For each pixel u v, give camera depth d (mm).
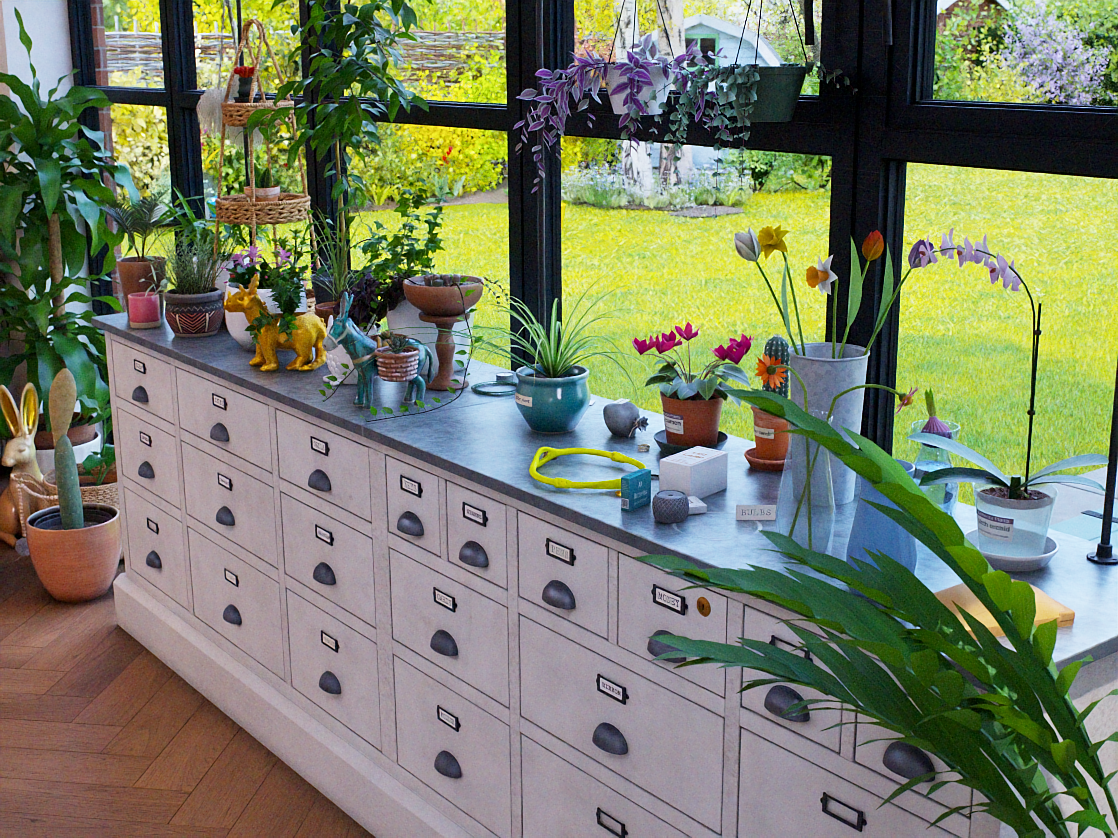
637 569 2189
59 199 4938
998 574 1300
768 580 1346
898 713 1513
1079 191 16440
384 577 2833
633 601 2209
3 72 5090
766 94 2327
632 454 2541
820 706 1920
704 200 15006
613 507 2253
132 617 3982
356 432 2770
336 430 2896
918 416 6587
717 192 15297
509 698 2541
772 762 2014
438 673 2723
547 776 2480
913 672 1357
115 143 14105
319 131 3364
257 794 3159
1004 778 1691
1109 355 7892
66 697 3633
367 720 2994
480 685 2609
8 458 4634
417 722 2822
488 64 18041
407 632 2795
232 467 3341
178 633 3714
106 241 5003
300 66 14954
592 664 2321
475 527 2537
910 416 6632
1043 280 10345
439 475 2605
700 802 2156
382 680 2909
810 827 1972
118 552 4294
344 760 3047
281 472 3133
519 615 2474
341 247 3517
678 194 14738
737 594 2016
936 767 1774
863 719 1860
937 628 1498
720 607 2050
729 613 2035
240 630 3457
